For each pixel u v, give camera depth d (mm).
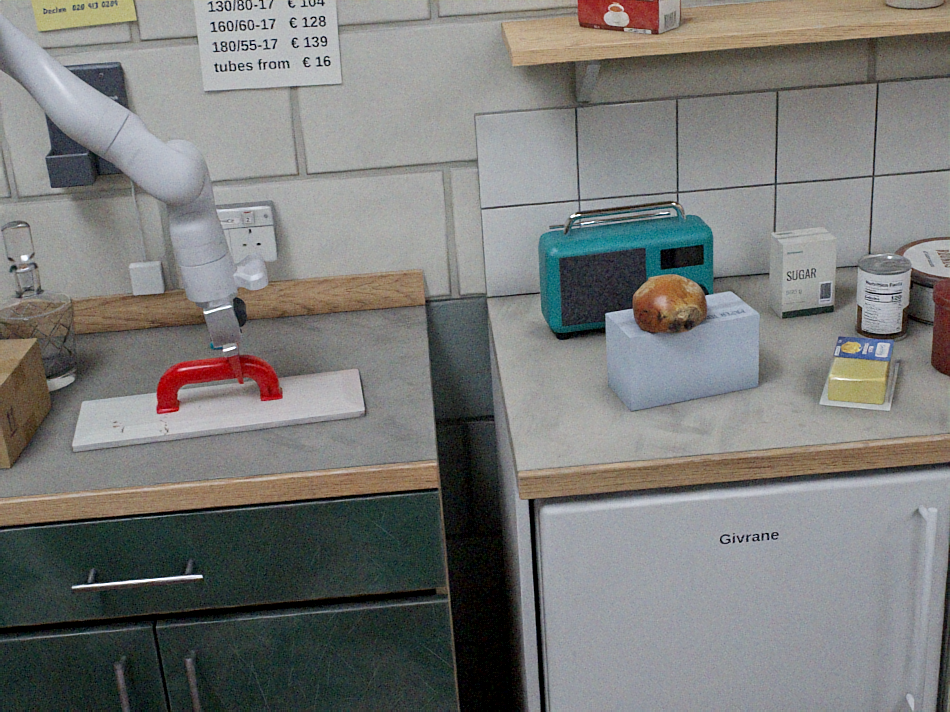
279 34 2195
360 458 1912
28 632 1970
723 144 2301
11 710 2003
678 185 2325
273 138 2263
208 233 1923
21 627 2580
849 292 2305
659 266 2176
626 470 1851
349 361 2193
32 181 2268
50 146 2247
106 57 2197
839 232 2373
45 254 2318
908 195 2355
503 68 2241
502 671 2697
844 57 2266
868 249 2389
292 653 1993
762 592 1944
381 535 1926
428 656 2008
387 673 2015
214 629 1969
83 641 1964
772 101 2278
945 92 2289
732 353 1991
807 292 2218
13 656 1967
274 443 1967
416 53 2223
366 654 2001
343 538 1924
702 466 1855
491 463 2519
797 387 2015
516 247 2350
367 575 1949
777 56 2259
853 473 1900
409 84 2242
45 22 2167
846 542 1920
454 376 2447
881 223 2371
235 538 1914
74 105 1831
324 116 2254
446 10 2200
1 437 1932
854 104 2288
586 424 1957
